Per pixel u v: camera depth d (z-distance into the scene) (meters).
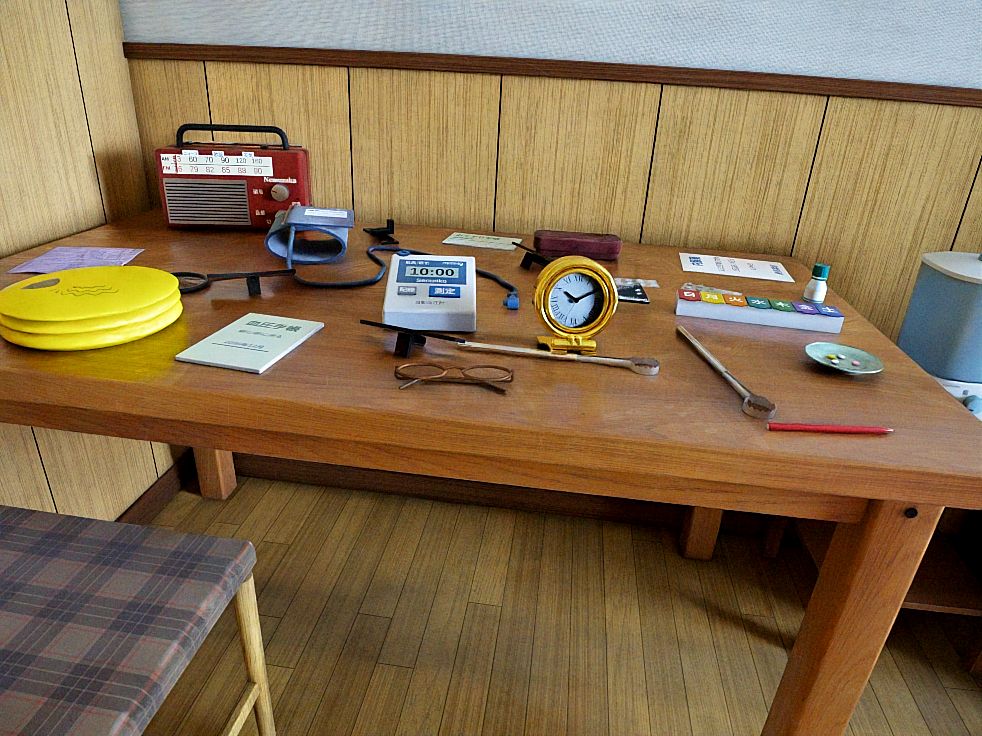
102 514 1.439
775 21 1.183
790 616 1.411
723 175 1.309
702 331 0.908
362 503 1.707
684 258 1.270
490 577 1.481
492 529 1.638
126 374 0.700
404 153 1.374
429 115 1.335
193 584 0.806
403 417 0.654
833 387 0.760
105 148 1.332
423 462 0.748
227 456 1.676
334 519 1.641
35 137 1.150
